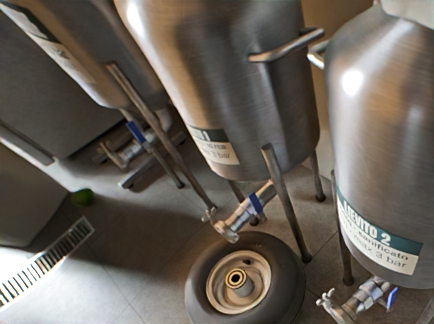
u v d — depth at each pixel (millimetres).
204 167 983
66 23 396
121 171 1020
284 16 292
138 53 450
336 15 421
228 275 658
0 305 792
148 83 492
